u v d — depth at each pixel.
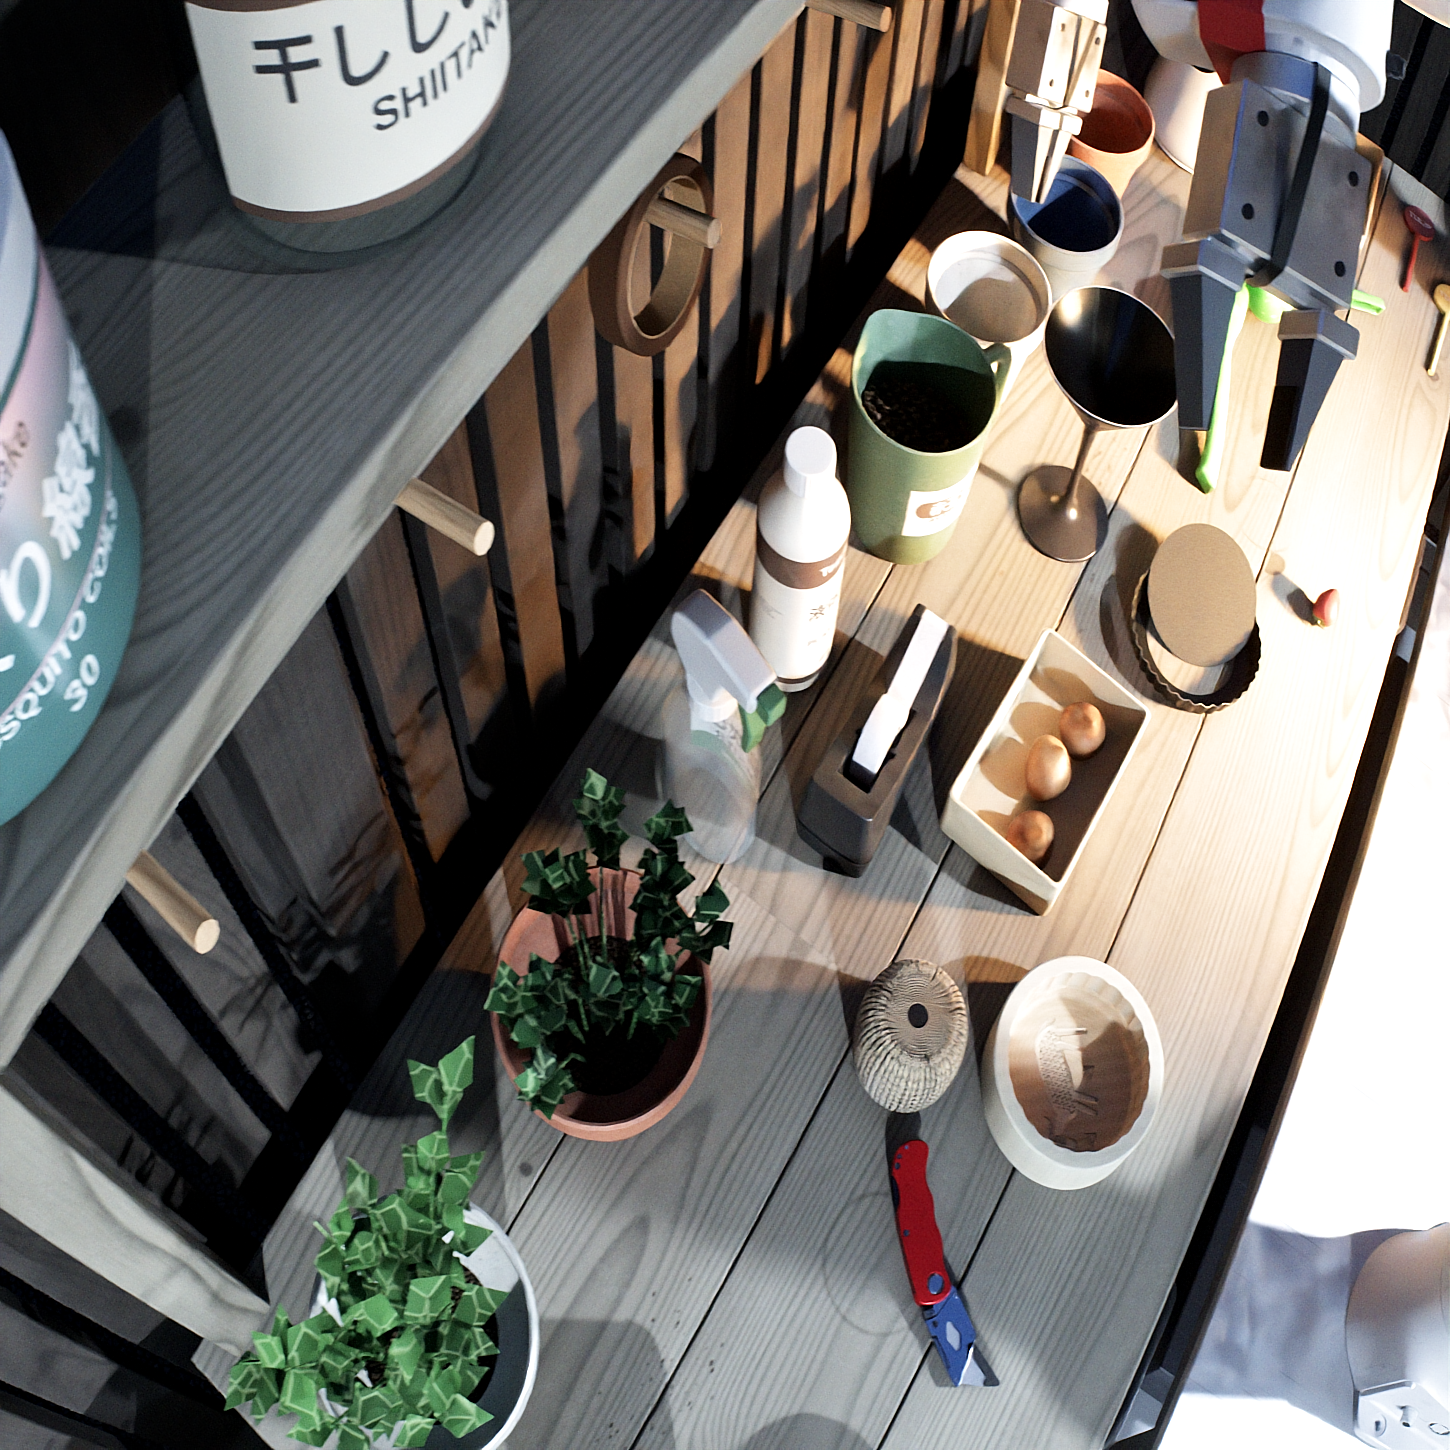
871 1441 0.809
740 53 0.420
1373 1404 0.932
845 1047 0.919
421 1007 0.920
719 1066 0.910
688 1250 0.858
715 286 0.993
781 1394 0.821
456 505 0.540
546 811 0.984
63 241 0.369
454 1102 0.675
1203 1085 0.910
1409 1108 1.047
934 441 1.043
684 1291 0.847
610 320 0.629
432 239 0.368
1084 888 0.971
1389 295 1.244
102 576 0.291
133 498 0.320
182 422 0.340
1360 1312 0.958
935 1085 0.852
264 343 0.352
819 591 0.932
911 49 1.153
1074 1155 0.844
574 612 1.024
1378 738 1.609
